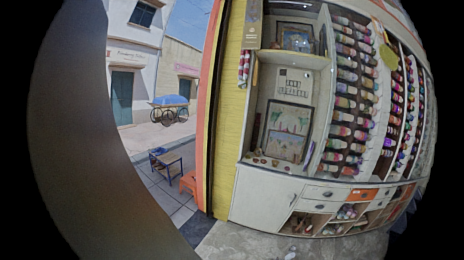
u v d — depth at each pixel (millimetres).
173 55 4840
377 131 407
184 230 849
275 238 818
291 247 614
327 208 610
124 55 2699
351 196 511
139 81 3646
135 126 3643
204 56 866
